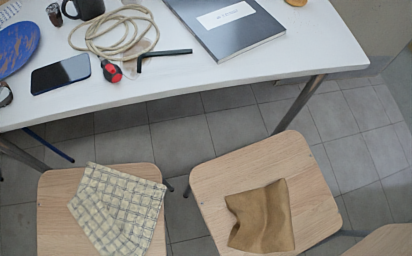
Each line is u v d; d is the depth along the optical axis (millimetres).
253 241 644
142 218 653
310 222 675
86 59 503
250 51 544
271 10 613
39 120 458
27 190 1078
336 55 564
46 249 594
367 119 1368
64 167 1144
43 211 637
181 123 1280
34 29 531
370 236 497
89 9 525
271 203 657
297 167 743
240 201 679
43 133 1209
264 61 535
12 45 519
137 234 634
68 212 644
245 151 755
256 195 694
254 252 634
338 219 680
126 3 581
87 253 603
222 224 663
